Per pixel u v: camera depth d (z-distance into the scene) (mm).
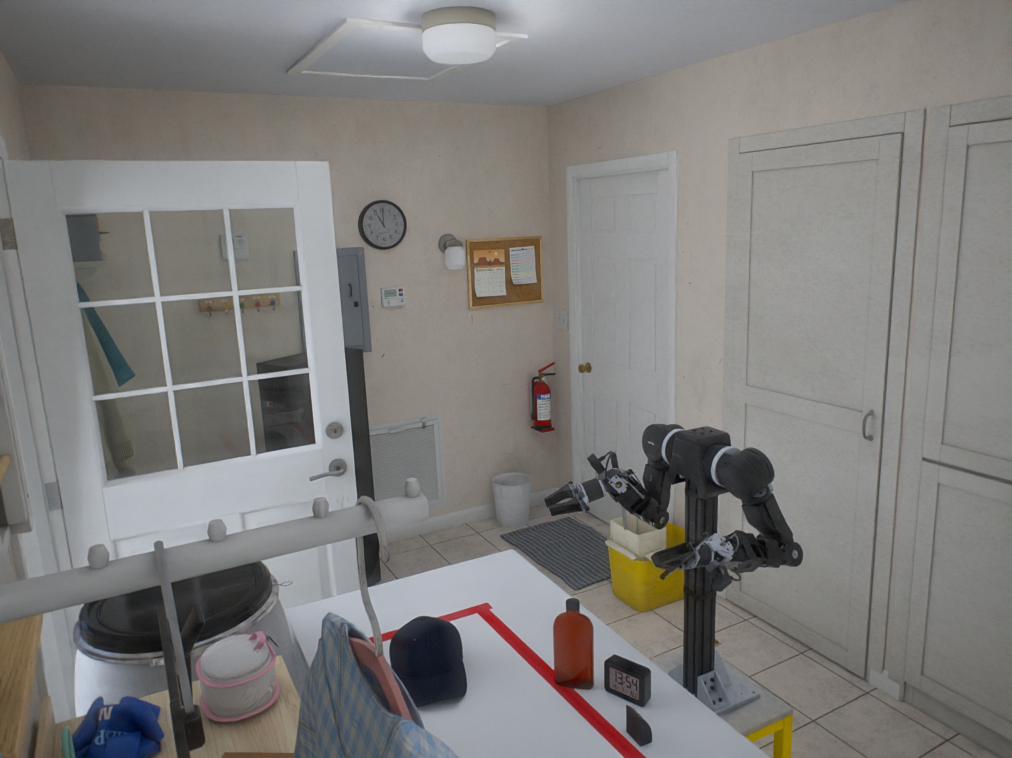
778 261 2914
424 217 4000
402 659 1708
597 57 2989
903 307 2479
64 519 2274
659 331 3676
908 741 2489
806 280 2809
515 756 1485
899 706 2664
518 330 4402
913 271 2439
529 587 2162
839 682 2812
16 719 576
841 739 2512
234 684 1338
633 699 1625
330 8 2172
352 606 2094
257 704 1374
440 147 3979
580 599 3496
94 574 321
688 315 3431
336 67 2960
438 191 4015
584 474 4467
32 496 2208
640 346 3829
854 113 2556
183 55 2678
